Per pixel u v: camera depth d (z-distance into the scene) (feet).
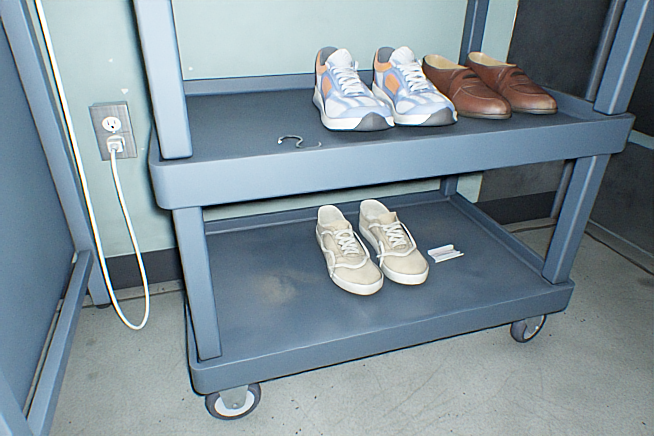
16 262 2.188
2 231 2.086
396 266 2.906
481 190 4.344
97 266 3.293
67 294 2.763
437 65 3.044
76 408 2.685
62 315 2.595
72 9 2.685
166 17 1.456
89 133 3.046
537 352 3.105
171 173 1.664
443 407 2.708
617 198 4.270
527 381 2.884
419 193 3.917
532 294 2.700
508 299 2.658
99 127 2.925
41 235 2.571
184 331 3.262
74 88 2.889
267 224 3.596
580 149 2.227
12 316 2.062
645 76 3.782
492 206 4.490
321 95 2.588
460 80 2.620
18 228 2.269
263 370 2.308
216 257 3.197
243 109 2.665
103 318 3.378
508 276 3.021
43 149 2.806
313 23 3.138
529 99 2.561
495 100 2.442
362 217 3.389
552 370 2.965
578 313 3.463
